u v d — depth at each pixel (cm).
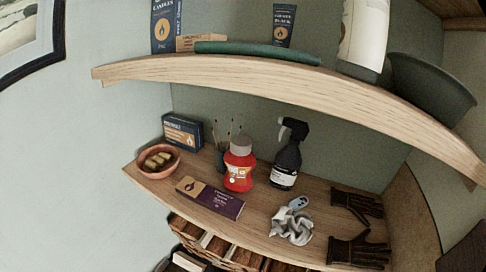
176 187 43.4
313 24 31.9
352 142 42.6
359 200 41.8
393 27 20.3
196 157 59.6
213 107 59.4
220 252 70.7
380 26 11.5
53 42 14.0
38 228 14.4
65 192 27.1
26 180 13.5
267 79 13.7
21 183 11.5
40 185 18.3
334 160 48.4
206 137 68.7
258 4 34.5
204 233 79.5
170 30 37.9
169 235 90.7
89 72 28.9
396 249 22.3
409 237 19.6
